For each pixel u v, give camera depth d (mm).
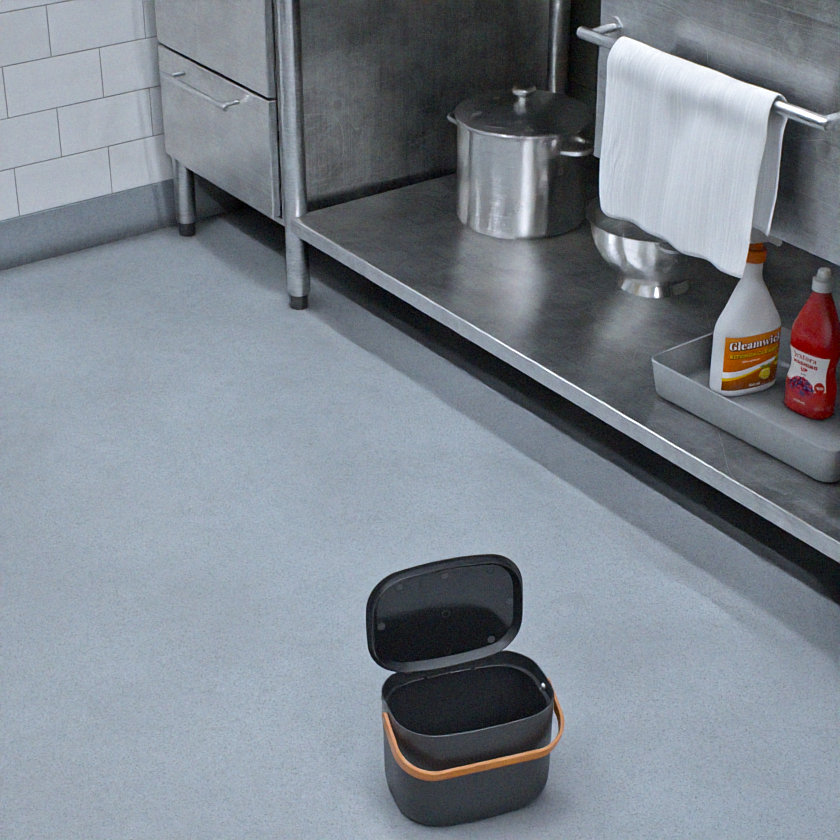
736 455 2589
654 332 2930
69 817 2212
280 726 2363
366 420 3069
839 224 2212
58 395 3146
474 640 2253
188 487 2881
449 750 2129
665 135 2321
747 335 2683
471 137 3202
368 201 3407
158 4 3498
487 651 2259
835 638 2530
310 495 2859
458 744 2127
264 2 3175
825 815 2215
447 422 3063
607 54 2471
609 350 2874
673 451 2619
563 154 3183
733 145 2224
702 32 2310
